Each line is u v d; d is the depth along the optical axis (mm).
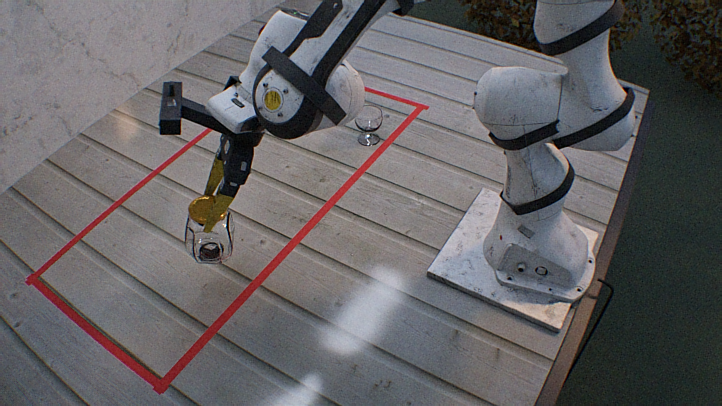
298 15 725
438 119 1394
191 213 889
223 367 899
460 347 921
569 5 675
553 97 771
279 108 651
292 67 640
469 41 1702
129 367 894
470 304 985
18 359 892
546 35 721
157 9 1473
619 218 1134
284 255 1078
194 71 1604
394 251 1081
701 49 2505
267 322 966
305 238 1110
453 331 945
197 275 1044
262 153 1308
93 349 918
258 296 1007
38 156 1301
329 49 629
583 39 692
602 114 751
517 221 936
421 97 1468
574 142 785
